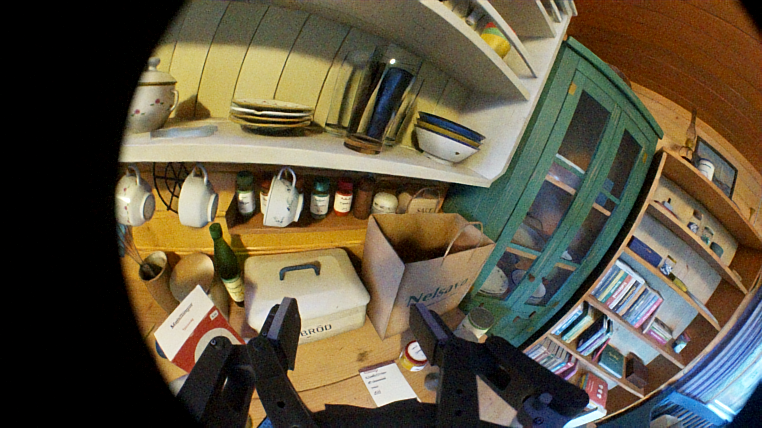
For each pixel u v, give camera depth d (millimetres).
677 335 365
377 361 305
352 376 239
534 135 485
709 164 266
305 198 326
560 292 714
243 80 106
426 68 366
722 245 262
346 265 385
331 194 374
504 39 298
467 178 383
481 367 66
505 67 282
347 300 306
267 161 121
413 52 313
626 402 317
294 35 132
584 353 598
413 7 141
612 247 671
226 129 88
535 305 738
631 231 528
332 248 452
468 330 397
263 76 136
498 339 73
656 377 285
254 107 94
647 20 180
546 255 630
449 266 371
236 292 166
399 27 203
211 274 111
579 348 622
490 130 458
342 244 473
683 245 475
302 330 224
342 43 212
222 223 168
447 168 361
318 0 93
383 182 481
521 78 394
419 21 178
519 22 315
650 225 630
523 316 761
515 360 60
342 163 194
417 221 464
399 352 356
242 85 109
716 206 274
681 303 416
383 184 485
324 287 294
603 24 368
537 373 50
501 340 73
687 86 272
